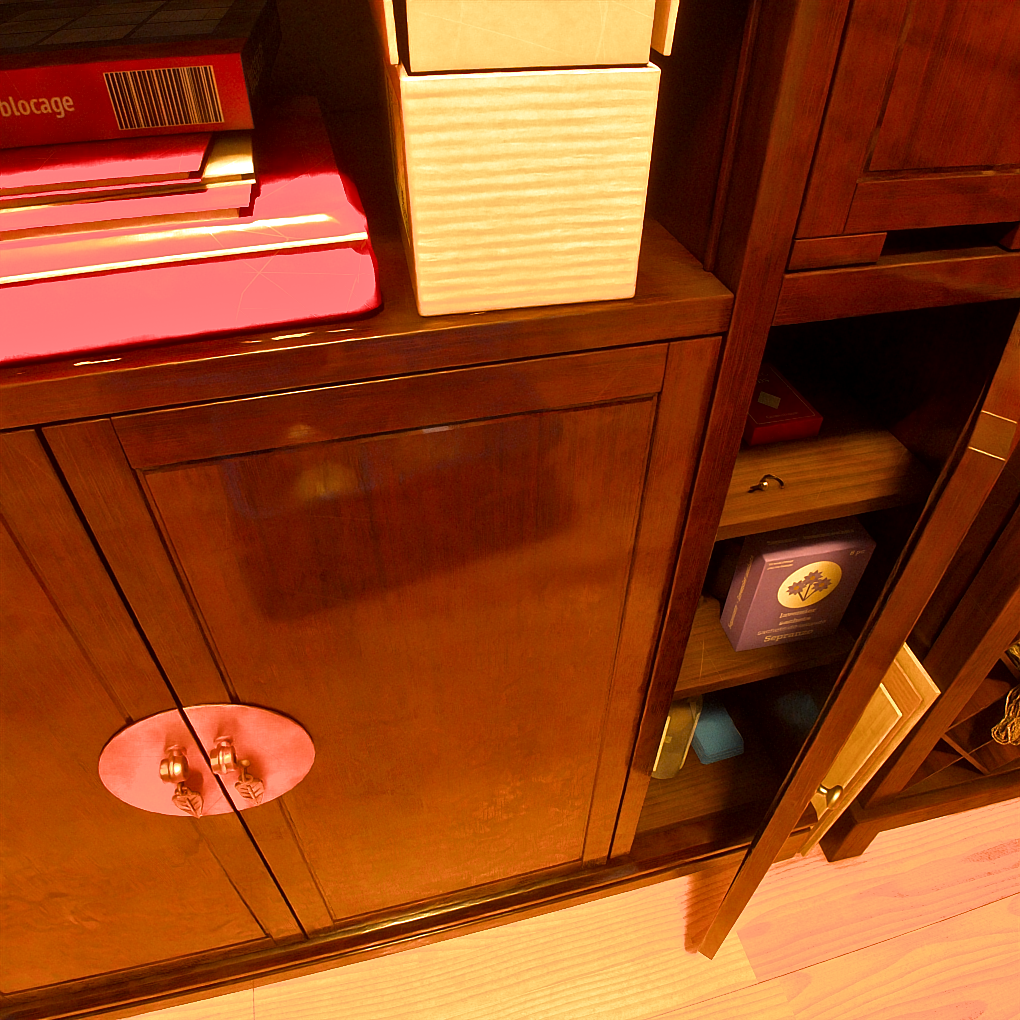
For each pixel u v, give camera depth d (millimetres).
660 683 629
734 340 409
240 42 362
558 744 658
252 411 365
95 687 466
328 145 410
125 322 334
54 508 372
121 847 597
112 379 335
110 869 615
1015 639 714
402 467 412
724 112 370
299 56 647
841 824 951
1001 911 944
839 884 975
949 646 733
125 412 351
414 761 617
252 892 702
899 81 335
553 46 302
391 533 442
